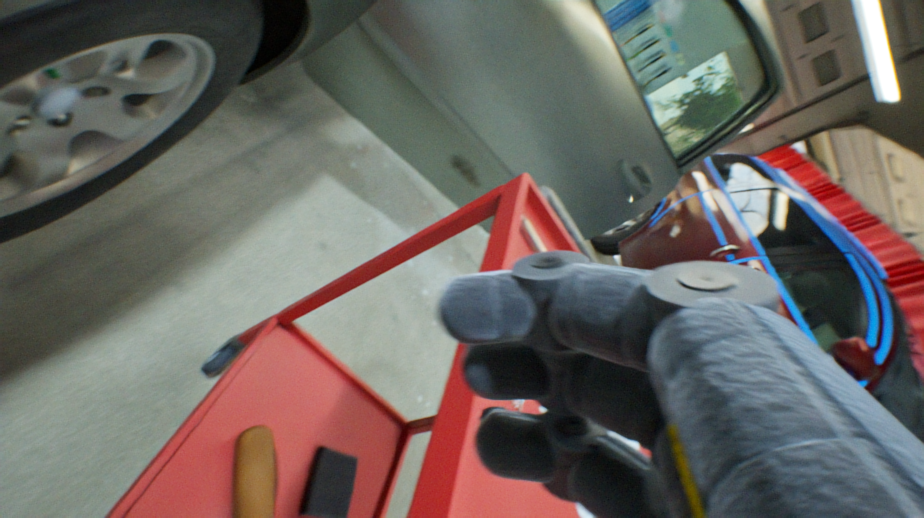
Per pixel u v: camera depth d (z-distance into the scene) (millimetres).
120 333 783
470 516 232
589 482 82
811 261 2461
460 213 532
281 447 707
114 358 761
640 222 3758
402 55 969
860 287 2214
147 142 775
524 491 282
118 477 704
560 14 936
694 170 3837
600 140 1190
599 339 65
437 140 1186
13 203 633
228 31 579
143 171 931
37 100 536
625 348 62
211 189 1047
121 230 850
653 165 1307
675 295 56
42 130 592
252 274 1048
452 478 207
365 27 917
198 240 970
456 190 1376
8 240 675
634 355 61
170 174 977
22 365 664
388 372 1290
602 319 64
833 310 3673
